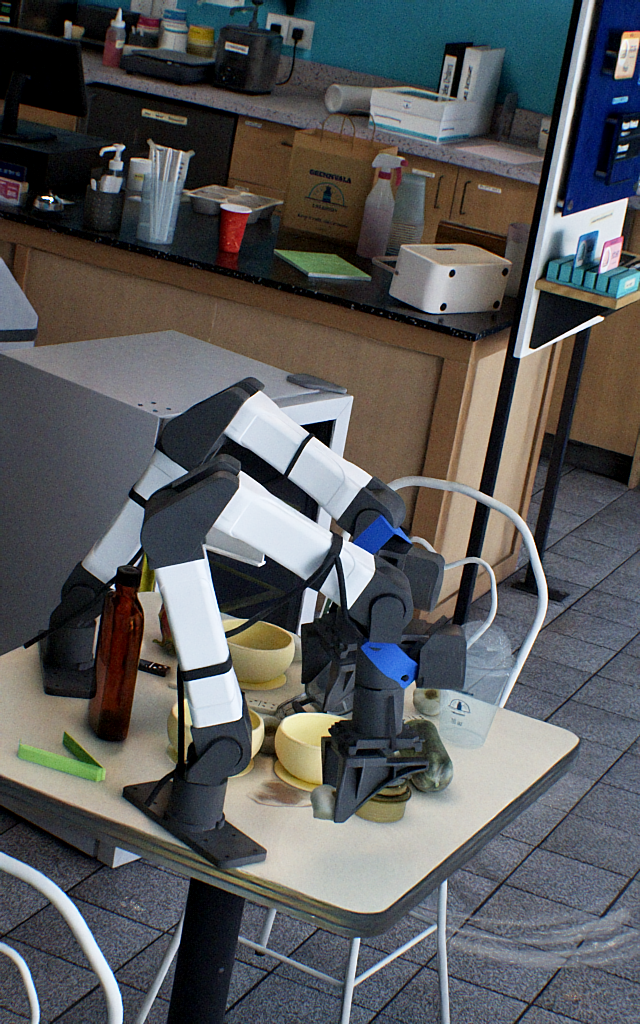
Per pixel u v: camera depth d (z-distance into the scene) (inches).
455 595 221.88
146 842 100.59
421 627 99.09
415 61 302.52
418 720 112.75
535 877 170.13
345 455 213.35
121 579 107.87
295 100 296.66
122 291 219.23
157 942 150.79
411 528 211.42
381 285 216.51
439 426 207.98
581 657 217.78
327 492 109.66
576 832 179.13
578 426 278.58
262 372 164.96
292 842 102.20
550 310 203.86
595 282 200.94
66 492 155.75
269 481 111.97
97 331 221.35
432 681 98.81
